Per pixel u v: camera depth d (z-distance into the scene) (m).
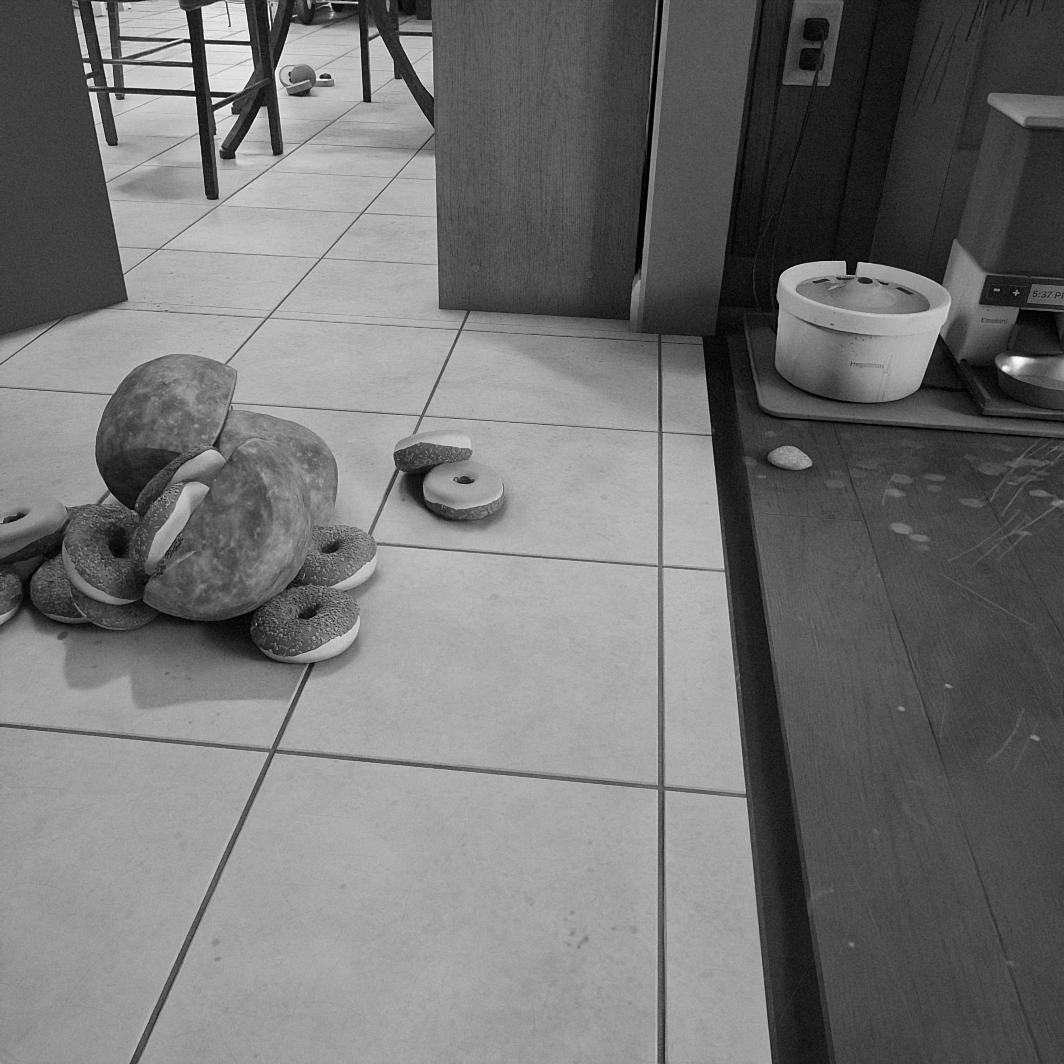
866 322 1.301
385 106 3.147
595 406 1.374
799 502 1.170
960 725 0.863
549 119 1.501
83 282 1.600
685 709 0.872
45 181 1.501
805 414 1.340
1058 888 0.723
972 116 1.609
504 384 1.427
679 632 0.962
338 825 0.757
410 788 0.789
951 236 1.694
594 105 1.484
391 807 0.773
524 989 0.648
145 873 0.717
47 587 0.943
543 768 0.810
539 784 0.796
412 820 0.763
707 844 0.750
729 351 1.546
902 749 0.837
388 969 0.658
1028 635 0.970
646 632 0.961
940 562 1.072
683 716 0.865
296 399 1.371
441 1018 0.630
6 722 0.841
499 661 0.920
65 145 1.504
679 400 1.396
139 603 0.927
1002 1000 0.649
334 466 1.091
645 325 1.596
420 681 0.895
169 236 1.973
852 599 1.012
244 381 1.416
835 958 0.672
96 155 1.545
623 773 0.807
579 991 0.648
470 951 0.670
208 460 0.948
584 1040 0.620
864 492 1.193
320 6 5.408
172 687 0.881
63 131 1.495
